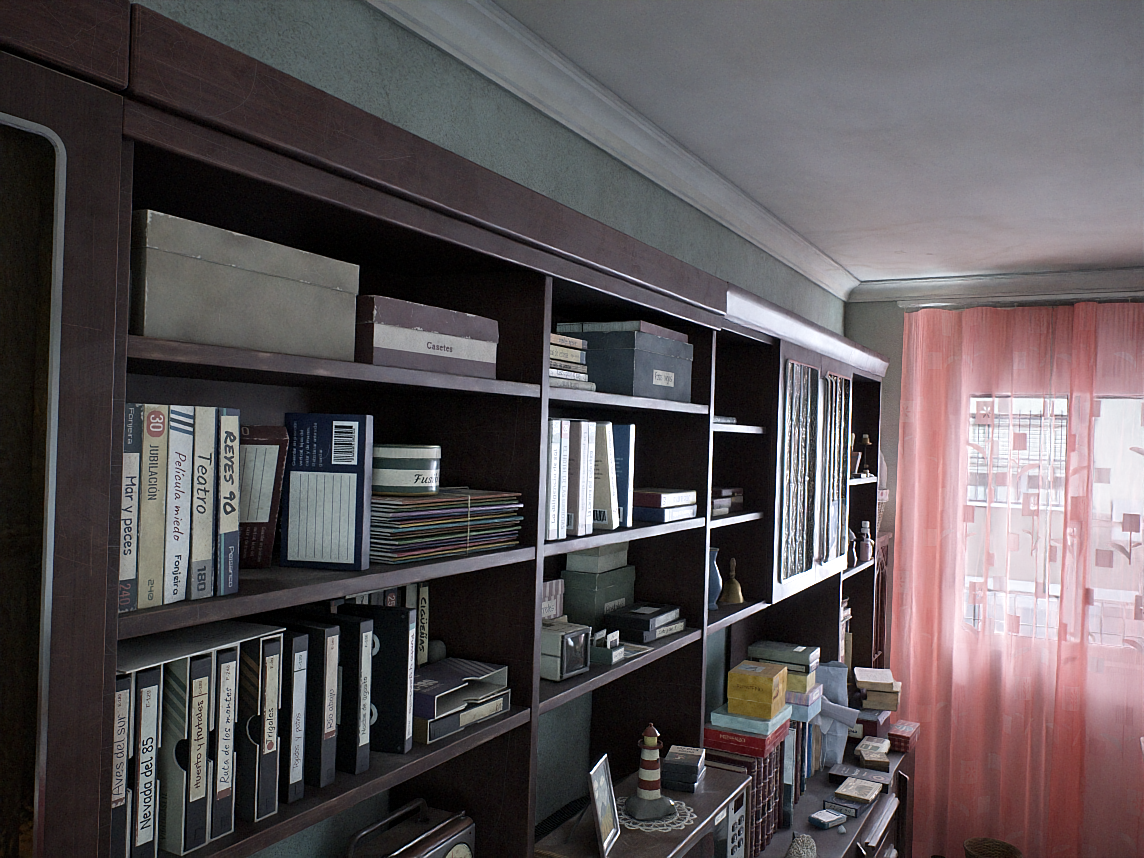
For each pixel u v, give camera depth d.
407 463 1.280
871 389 3.830
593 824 1.677
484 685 1.445
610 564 2.067
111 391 0.791
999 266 3.900
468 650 1.512
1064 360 3.893
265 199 1.067
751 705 2.612
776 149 2.433
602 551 2.019
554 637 1.598
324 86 1.414
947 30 1.707
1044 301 3.943
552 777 2.083
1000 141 2.314
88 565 0.777
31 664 0.741
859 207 3.001
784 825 2.743
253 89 0.907
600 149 2.201
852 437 3.757
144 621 0.850
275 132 0.933
